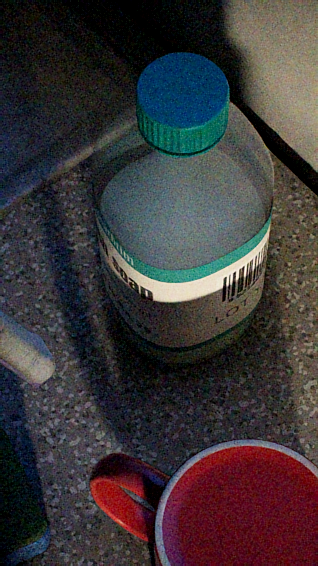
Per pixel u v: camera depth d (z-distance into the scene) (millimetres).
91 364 705
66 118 764
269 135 783
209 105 545
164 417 694
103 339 711
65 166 750
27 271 727
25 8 794
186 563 565
